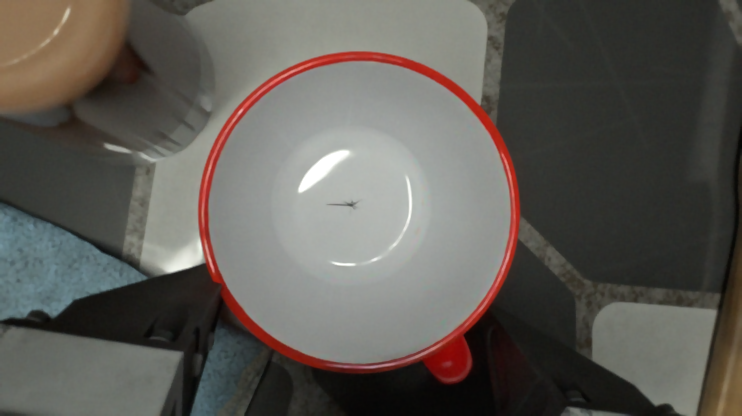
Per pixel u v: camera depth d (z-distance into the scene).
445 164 0.202
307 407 0.243
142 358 0.107
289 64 0.235
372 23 0.238
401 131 0.213
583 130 0.250
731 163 0.258
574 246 0.252
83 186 0.229
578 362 0.153
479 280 0.169
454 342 0.177
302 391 0.243
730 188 0.259
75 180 0.228
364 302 0.208
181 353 0.110
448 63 0.242
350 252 0.234
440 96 0.164
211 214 0.154
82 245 0.223
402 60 0.155
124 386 0.100
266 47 0.234
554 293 0.252
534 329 0.171
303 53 0.235
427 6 0.240
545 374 0.140
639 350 0.258
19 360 0.099
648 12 0.250
